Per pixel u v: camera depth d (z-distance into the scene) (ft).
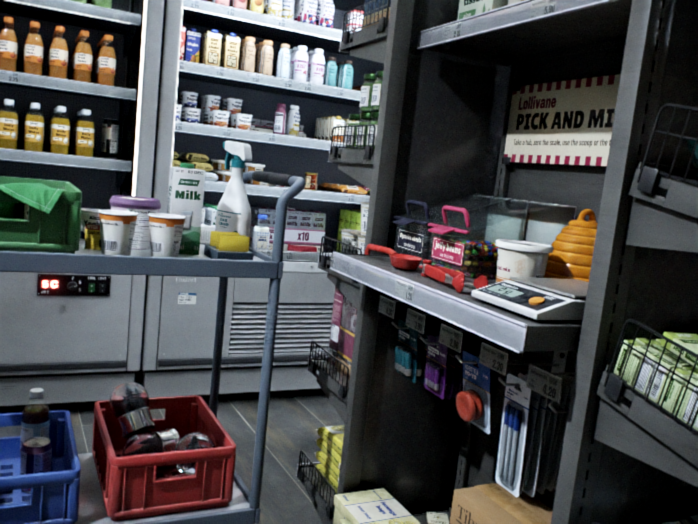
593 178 4.172
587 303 2.811
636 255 2.801
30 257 4.080
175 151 10.104
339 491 5.005
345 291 5.197
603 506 2.976
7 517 4.428
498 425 4.930
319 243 10.869
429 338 4.393
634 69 2.633
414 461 5.202
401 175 4.736
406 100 4.654
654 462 2.546
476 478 5.148
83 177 9.585
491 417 5.009
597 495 2.947
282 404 9.495
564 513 2.882
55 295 7.863
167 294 8.470
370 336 4.820
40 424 5.231
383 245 4.740
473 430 5.183
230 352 8.999
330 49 10.719
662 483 3.117
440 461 5.307
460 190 4.961
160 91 8.048
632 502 3.052
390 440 5.075
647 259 2.832
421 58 4.648
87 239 4.713
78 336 8.069
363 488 5.047
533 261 3.578
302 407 9.461
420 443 5.197
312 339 9.541
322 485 5.333
